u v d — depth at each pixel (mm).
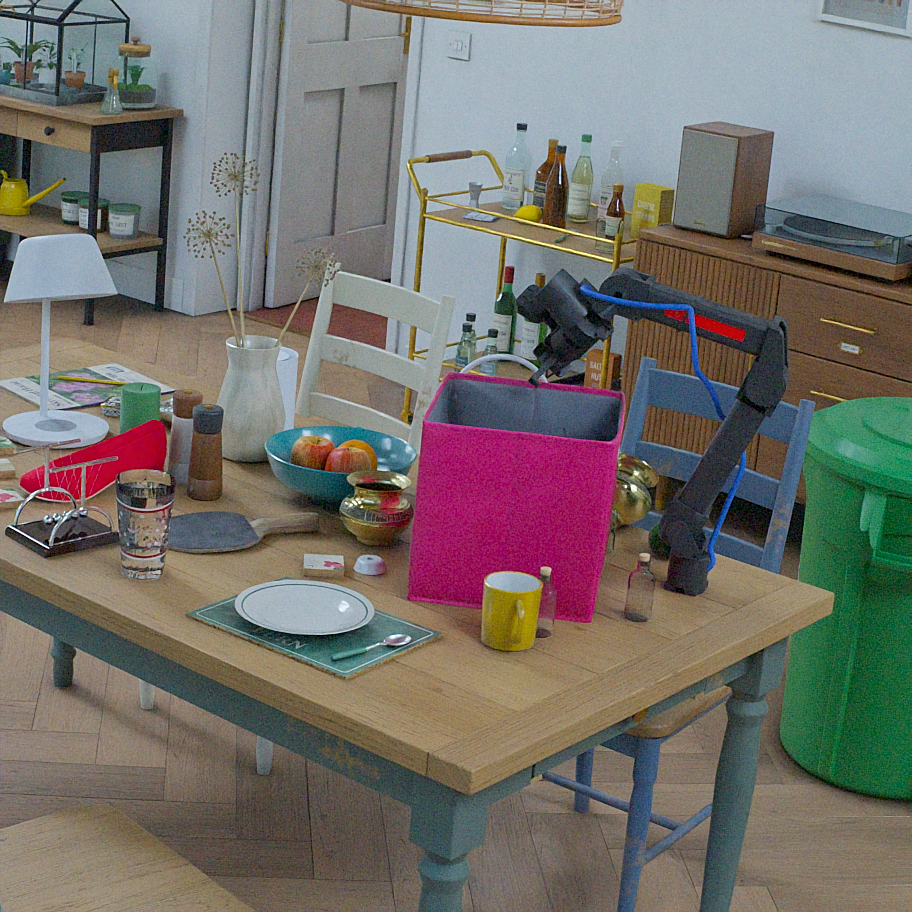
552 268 6307
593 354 5997
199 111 7141
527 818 3909
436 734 2546
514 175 6093
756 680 3123
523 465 2878
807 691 4148
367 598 2961
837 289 5135
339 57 7494
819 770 4128
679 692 2969
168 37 7195
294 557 3093
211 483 3291
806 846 3875
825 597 3110
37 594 2943
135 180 7445
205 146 7175
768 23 5650
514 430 3143
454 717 2598
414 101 6510
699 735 4328
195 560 3046
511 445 2870
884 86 5458
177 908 2633
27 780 3872
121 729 4126
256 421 3466
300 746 2737
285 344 7090
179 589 2931
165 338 7042
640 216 5856
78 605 2885
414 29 6450
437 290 6620
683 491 3035
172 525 3153
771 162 5736
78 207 7377
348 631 2824
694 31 5811
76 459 3307
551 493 2886
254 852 3691
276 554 3099
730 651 2903
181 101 7213
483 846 3787
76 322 7155
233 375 3469
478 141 6394
